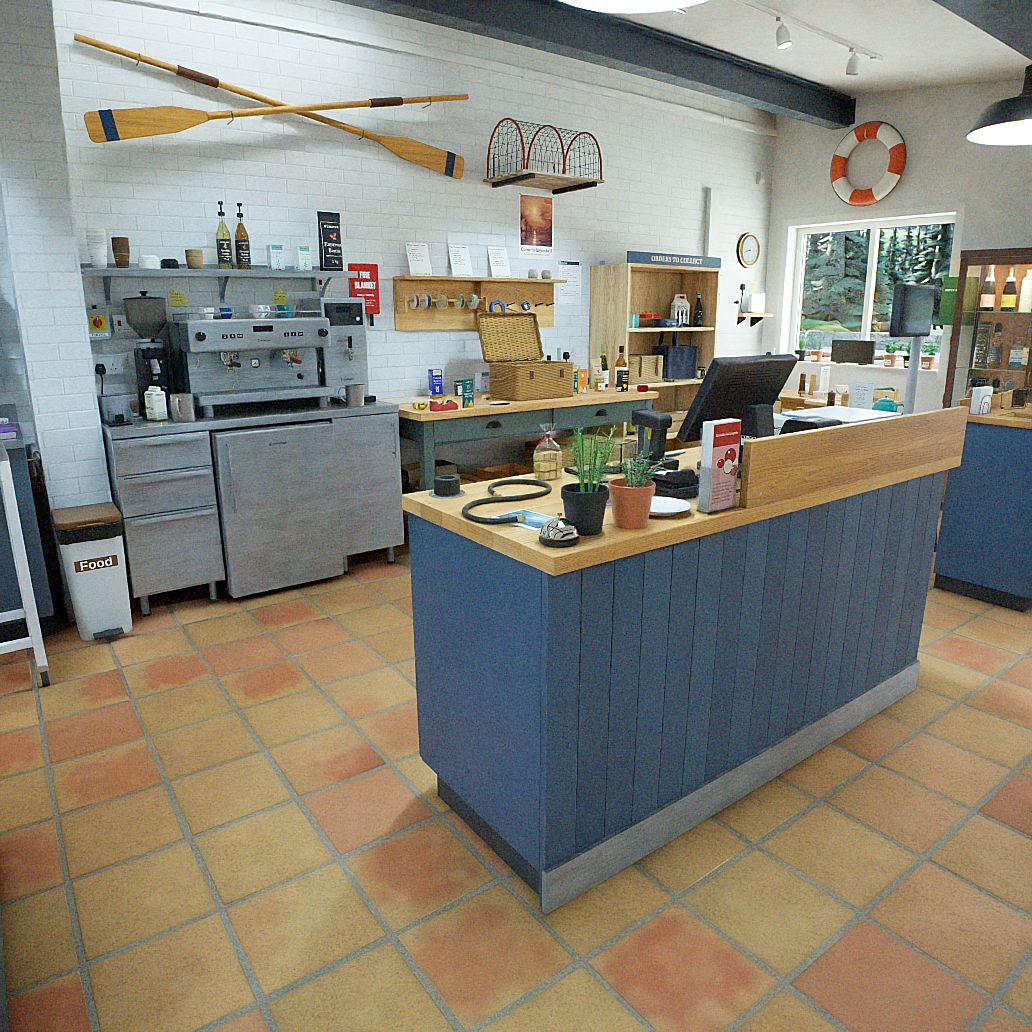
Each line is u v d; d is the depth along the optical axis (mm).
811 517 2010
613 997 1465
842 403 4295
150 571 3302
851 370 5923
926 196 5211
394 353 4491
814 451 1879
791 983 1484
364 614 3422
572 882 1712
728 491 1743
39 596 3074
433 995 1474
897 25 3825
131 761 2270
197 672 2858
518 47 4535
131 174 3461
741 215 6073
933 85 4994
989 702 2571
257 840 1927
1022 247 4760
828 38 4127
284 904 1710
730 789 2041
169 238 3624
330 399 3988
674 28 4262
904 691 2621
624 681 1683
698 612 1794
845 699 2373
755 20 3986
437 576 1858
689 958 1554
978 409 3396
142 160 3476
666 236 5619
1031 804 2013
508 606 1608
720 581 1824
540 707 1568
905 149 5220
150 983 1484
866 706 2454
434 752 2042
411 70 4166
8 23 2723
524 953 1574
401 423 4085
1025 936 1567
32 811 2020
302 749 2347
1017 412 3511
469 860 1859
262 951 1575
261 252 3904
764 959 1545
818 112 5428
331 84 3922
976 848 1852
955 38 3927
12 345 3325
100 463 3277
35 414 3083
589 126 4981
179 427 3247
